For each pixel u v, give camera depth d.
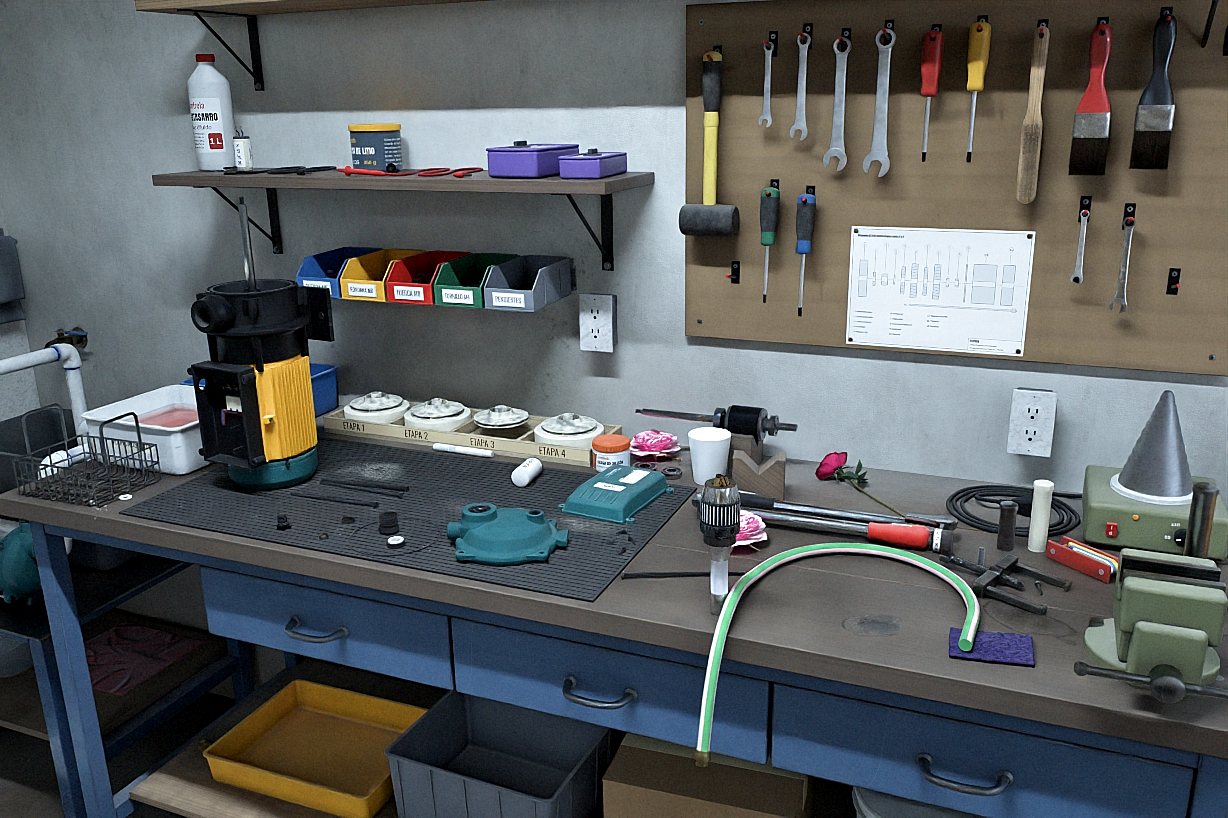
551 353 2.122
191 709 2.775
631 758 1.863
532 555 1.528
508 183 1.785
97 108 2.427
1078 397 1.740
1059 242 1.669
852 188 1.775
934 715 1.282
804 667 1.297
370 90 2.120
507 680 1.537
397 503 1.775
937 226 1.737
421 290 1.985
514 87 1.992
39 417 2.697
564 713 1.511
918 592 1.433
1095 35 1.539
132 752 2.595
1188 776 1.174
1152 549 1.521
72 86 2.439
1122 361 1.681
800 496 1.784
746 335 1.925
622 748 1.893
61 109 2.473
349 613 1.628
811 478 1.867
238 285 1.855
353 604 1.619
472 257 2.091
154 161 2.402
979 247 1.719
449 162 2.094
